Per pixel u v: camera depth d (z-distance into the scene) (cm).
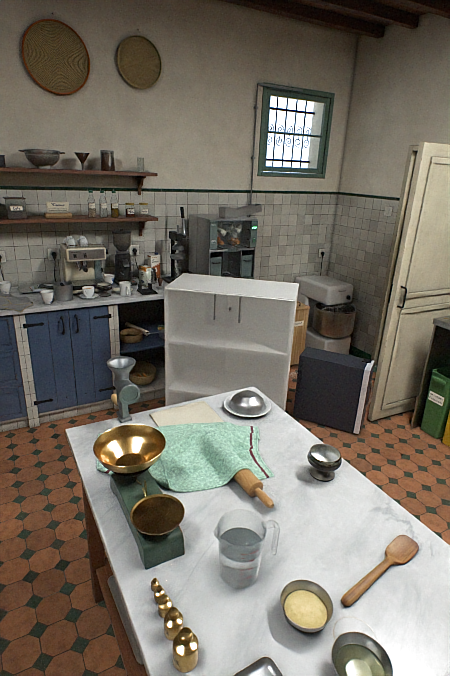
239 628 96.1
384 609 101.8
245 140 380.0
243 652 91.4
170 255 382.8
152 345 340.2
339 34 388.4
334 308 448.9
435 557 116.3
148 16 312.0
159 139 344.9
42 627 179.9
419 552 117.6
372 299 427.7
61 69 296.9
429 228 293.0
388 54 373.1
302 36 372.5
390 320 307.7
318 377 319.8
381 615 100.4
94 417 329.2
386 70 377.1
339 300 419.7
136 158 341.4
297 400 333.7
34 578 200.8
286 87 378.2
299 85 386.7
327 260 472.7
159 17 315.6
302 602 99.3
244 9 342.0
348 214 439.5
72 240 310.9
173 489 134.9
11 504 243.0
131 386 159.8
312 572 110.3
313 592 102.4
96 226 344.2
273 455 154.8
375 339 431.5
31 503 244.4
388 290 412.0
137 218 332.6
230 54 348.7
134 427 137.3
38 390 306.3
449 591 106.9
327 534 122.1
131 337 340.2
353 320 421.5
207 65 343.1
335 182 442.3
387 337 312.5
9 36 278.5
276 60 368.7
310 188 430.1
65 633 178.0
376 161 400.1
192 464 146.9
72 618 184.0
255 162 391.8
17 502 244.6
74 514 238.1
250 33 350.6
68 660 168.5
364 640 91.5
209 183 377.6
